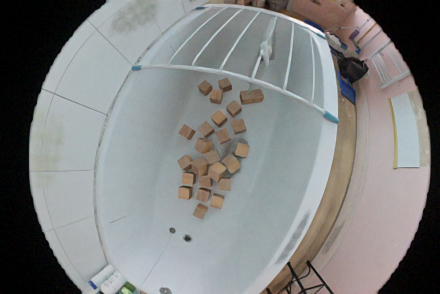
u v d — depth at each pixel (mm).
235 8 280
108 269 218
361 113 737
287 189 360
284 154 472
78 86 107
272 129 669
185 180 618
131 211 467
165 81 443
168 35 289
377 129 532
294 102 497
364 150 687
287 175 393
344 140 818
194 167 601
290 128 482
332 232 761
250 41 515
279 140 570
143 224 574
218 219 668
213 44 552
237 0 734
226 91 684
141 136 444
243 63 679
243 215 652
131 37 178
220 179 604
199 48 507
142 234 555
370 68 440
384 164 429
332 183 810
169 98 529
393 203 245
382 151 466
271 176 529
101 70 161
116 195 359
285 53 505
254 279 264
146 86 356
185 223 671
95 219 262
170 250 640
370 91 559
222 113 625
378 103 477
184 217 673
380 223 303
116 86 258
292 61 506
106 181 300
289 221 280
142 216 564
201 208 617
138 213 526
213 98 628
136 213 509
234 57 662
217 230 666
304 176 295
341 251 541
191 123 687
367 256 253
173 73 462
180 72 505
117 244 334
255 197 618
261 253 325
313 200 261
